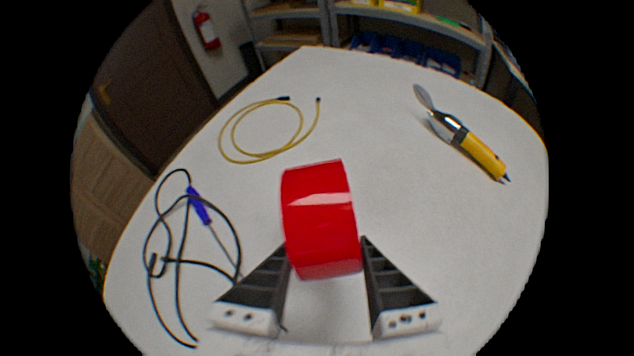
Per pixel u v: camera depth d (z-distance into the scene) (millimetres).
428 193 317
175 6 899
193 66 1439
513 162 307
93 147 712
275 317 93
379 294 100
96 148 741
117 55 706
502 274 205
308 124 447
